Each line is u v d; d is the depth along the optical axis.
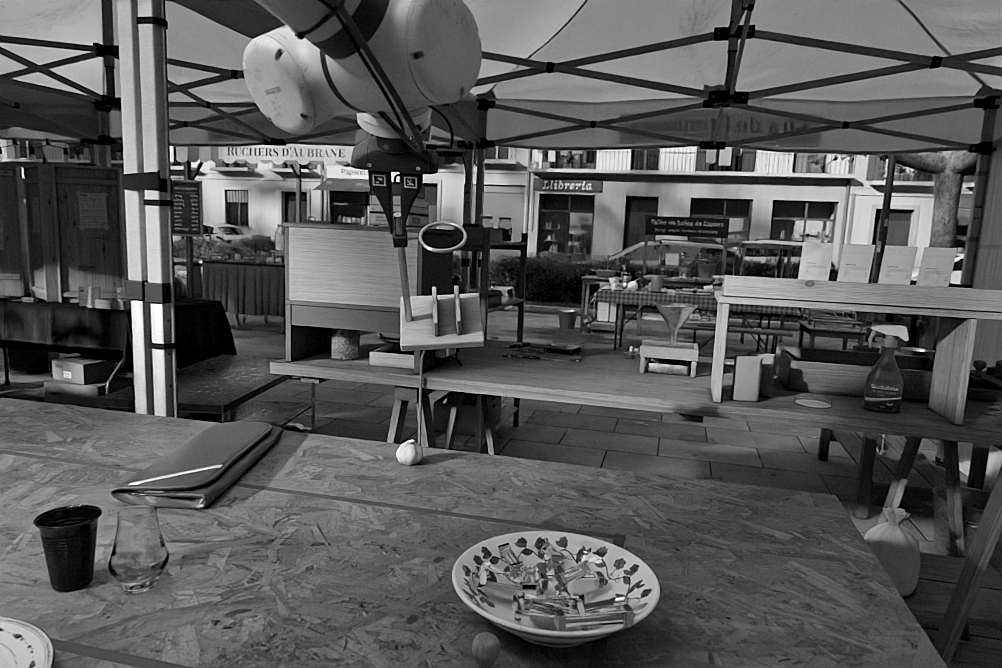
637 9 3.579
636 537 1.041
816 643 0.781
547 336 8.849
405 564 0.925
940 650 1.711
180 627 0.759
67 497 1.099
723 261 9.272
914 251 1.619
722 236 9.220
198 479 1.105
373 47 0.600
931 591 1.958
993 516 1.634
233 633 0.752
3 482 1.149
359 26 0.581
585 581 0.858
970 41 3.314
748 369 1.737
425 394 1.988
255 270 8.016
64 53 4.484
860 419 1.630
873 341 9.674
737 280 1.668
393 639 0.754
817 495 1.252
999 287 3.645
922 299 1.575
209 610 0.795
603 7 3.597
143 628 0.754
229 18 2.084
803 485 3.676
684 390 1.854
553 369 2.072
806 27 3.518
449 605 0.828
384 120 0.840
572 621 0.688
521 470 1.318
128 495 1.070
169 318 1.858
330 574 0.890
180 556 0.920
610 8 3.597
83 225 4.128
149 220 1.800
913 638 0.799
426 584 0.875
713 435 4.570
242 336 7.811
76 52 4.520
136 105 1.802
